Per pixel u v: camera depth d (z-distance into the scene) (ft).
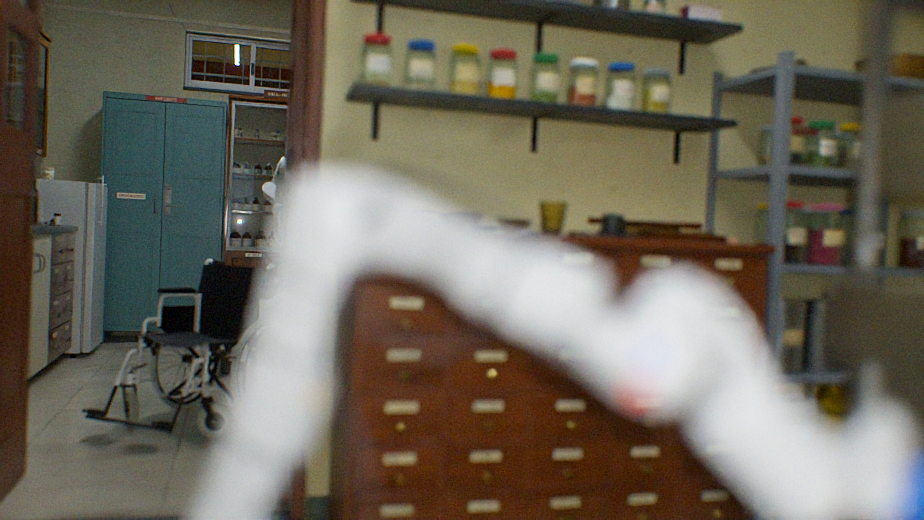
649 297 1.998
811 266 8.527
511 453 7.633
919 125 3.404
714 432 1.960
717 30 8.853
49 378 15.535
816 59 9.970
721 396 1.996
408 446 7.364
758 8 9.722
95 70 21.164
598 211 9.276
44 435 11.521
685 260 8.040
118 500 9.007
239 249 21.123
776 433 1.922
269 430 2.517
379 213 2.361
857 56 10.128
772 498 1.976
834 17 10.014
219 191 20.671
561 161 9.129
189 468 10.306
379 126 8.562
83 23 21.041
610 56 9.234
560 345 2.075
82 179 21.191
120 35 21.289
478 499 7.564
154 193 20.257
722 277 8.160
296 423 2.534
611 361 1.936
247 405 2.517
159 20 21.529
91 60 21.129
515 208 9.006
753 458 1.942
